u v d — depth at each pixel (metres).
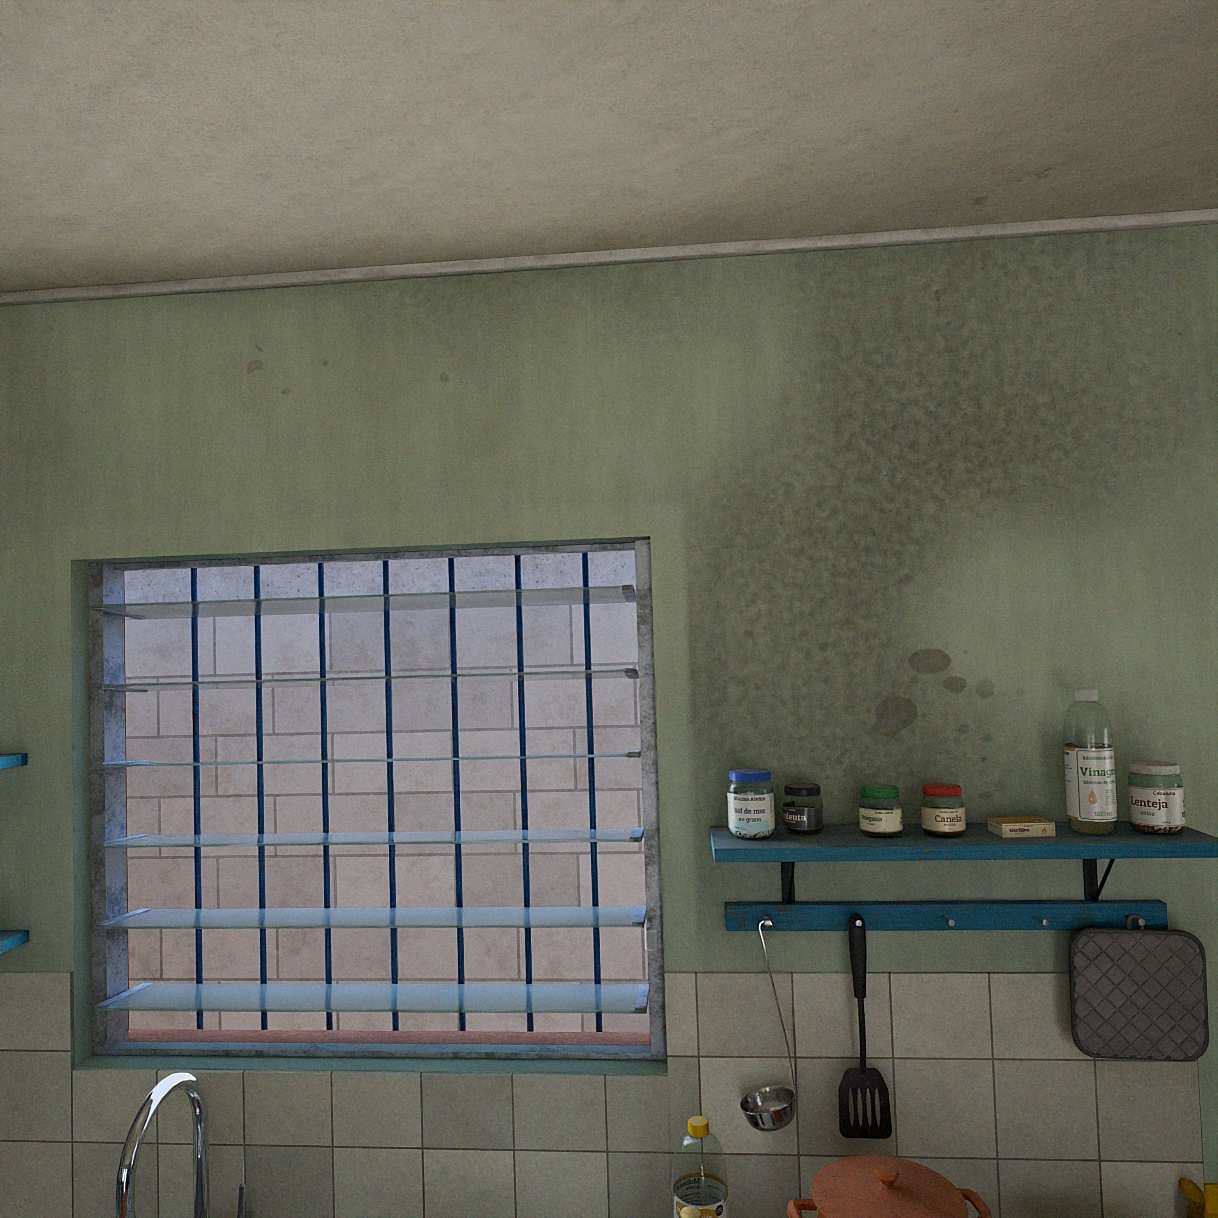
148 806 2.964
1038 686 1.385
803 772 1.412
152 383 1.529
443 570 2.904
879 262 1.429
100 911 1.552
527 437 1.469
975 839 1.269
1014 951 1.375
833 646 1.414
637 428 1.454
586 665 1.615
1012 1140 1.358
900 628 1.406
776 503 1.430
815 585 1.420
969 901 1.376
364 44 0.946
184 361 1.526
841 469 1.423
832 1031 1.387
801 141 1.154
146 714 2.976
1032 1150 1.355
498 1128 1.426
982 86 1.050
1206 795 1.358
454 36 0.938
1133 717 1.371
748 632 1.427
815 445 1.428
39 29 0.909
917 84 1.043
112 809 1.578
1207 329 1.381
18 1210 1.491
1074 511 1.389
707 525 1.438
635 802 2.824
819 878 1.404
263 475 1.506
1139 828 1.279
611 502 1.453
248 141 1.117
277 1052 1.516
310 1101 1.454
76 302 1.547
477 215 1.323
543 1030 2.825
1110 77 1.041
